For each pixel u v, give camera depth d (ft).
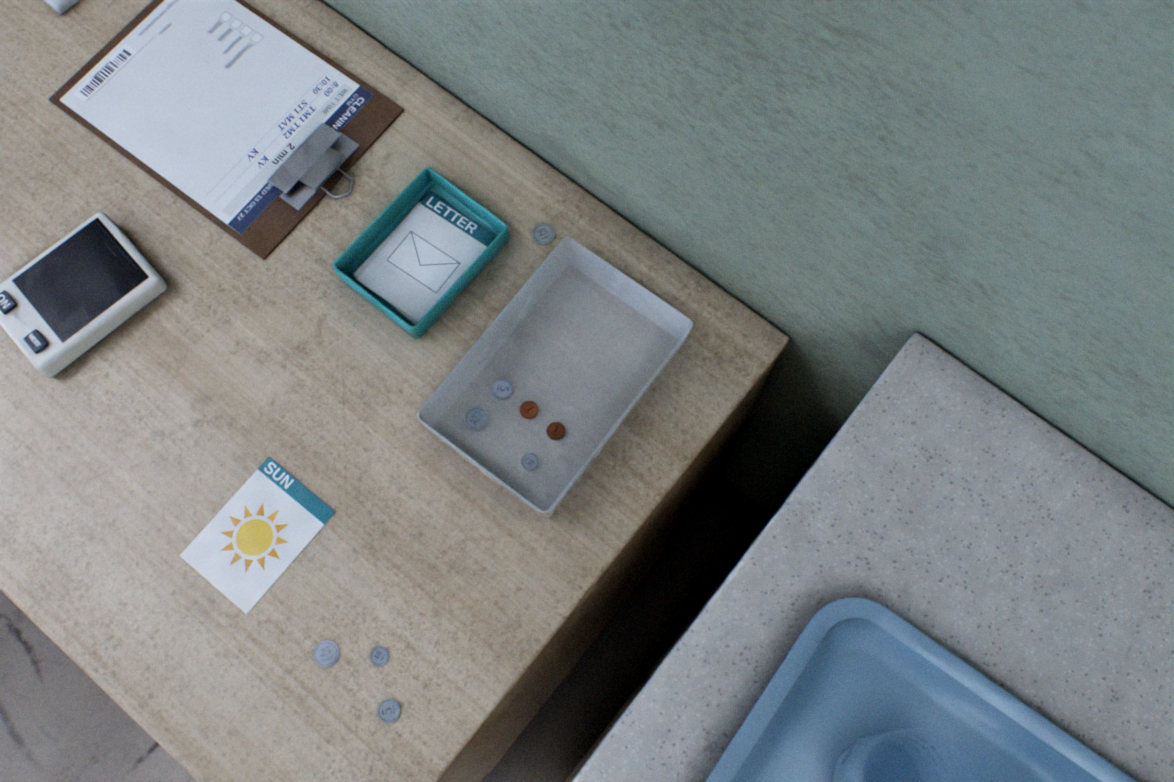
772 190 2.767
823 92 2.288
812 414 3.850
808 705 2.503
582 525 3.221
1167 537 2.631
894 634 2.493
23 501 3.267
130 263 3.425
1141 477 2.658
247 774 3.001
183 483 3.280
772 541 2.640
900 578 2.607
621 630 5.484
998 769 2.451
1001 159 2.072
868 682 2.518
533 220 3.561
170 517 3.245
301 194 3.588
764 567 2.620
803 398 3.785
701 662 2.547
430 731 3.032
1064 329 2.379
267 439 3.322
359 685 3.076
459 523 3.228
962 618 2.573
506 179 3.613
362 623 3.134
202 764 3.011
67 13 3.859
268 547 3.208
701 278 3.484
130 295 3.391
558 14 2.794
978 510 2.659
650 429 3.317
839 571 2.614
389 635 3.121
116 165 3.650
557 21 2.828
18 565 3.203
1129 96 1.740
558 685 5.380
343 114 3.692
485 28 3.155
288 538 3.217
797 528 2.650
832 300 3.031
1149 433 2.478
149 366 3.407
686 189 3.100
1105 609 2.576
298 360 3.407
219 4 3.849
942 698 2.498
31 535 3.232
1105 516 2.650
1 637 5.512
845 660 2.535
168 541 3.221
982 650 2.548
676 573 5.576
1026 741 2.442
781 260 3.049
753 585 2.606
